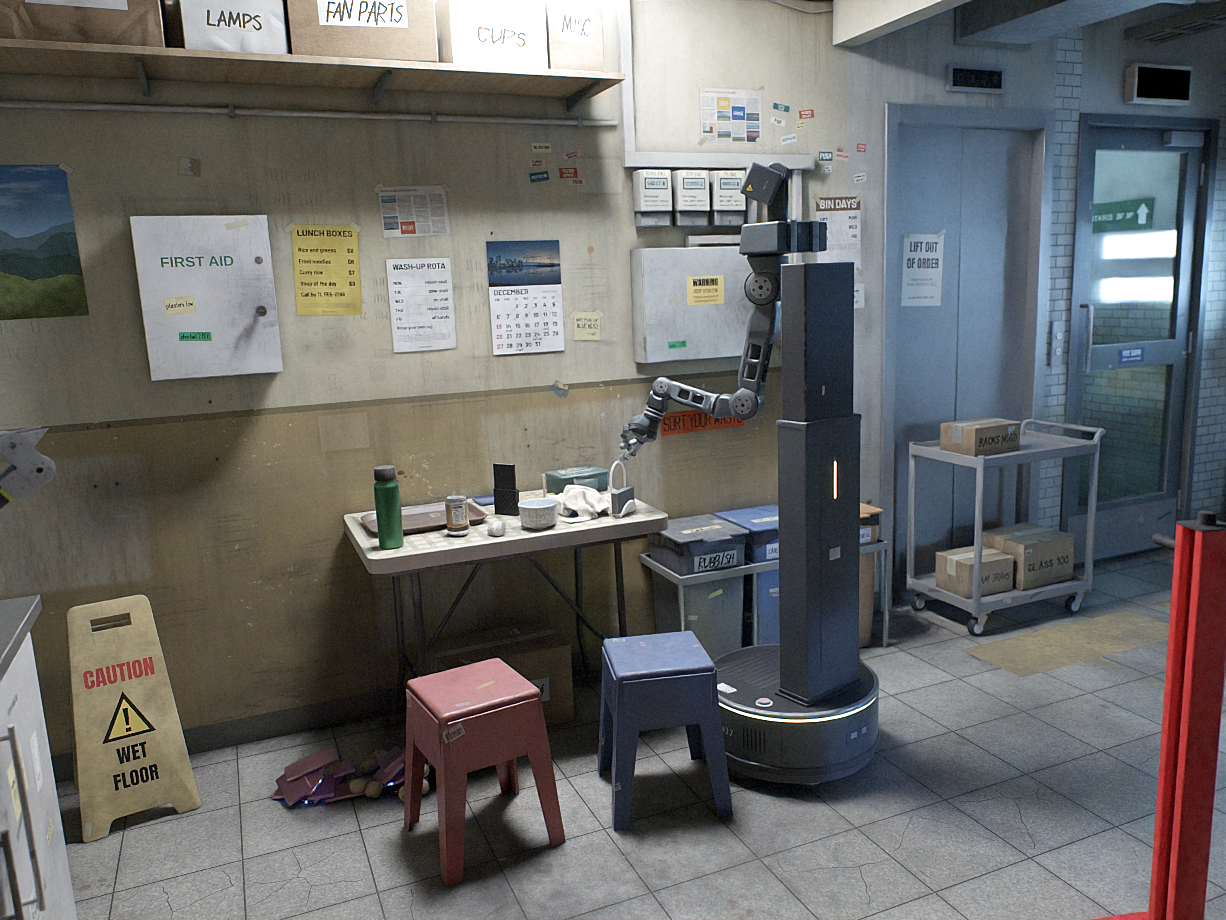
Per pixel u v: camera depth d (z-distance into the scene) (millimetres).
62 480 2768
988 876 2268
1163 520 4779
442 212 3082
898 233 3886
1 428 2687
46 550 2780
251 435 2957
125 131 2695
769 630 3488
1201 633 1589
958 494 4238
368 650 3213
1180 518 4802
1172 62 4274
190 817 2666
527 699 2389
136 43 2438
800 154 3582
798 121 3557
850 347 2601
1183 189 4489
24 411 2703
